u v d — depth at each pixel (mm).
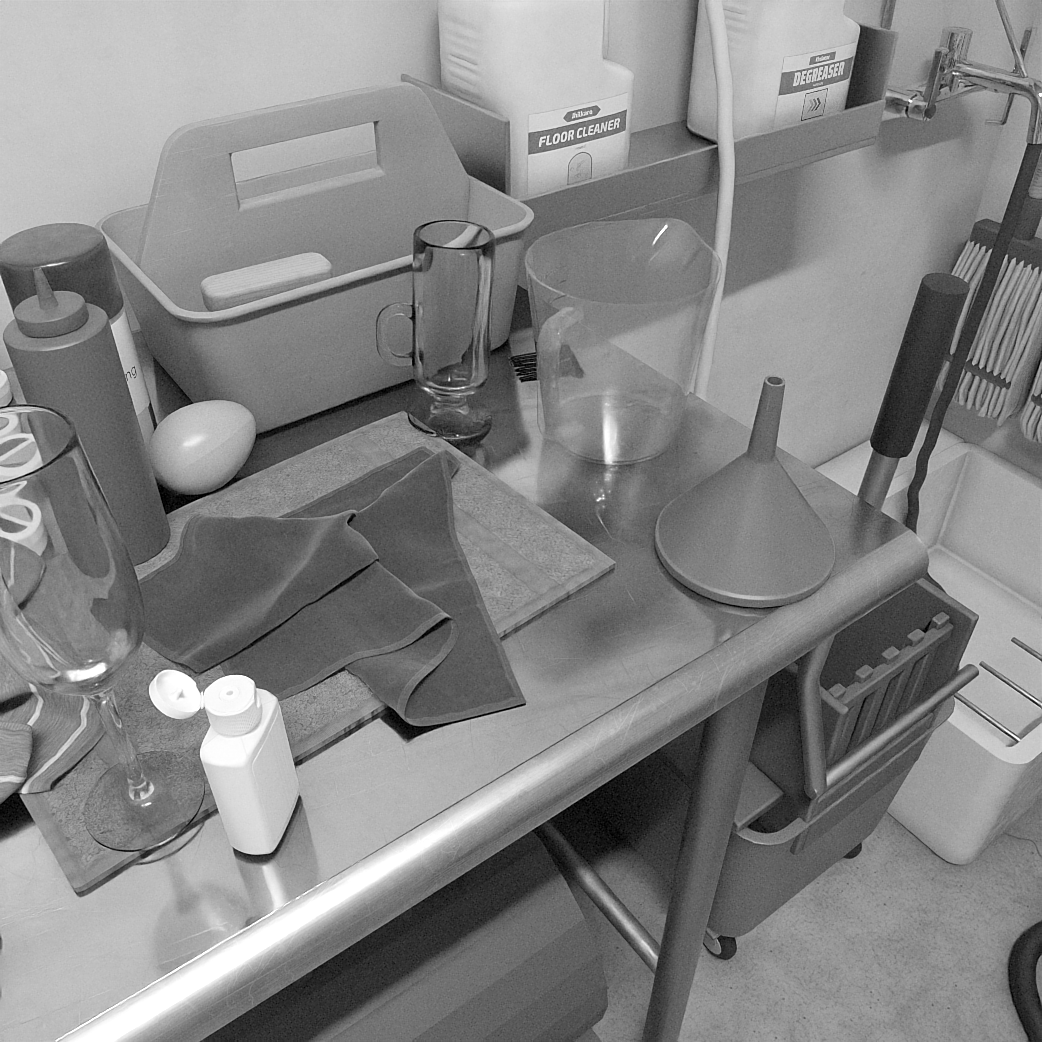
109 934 435
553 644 572
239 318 661
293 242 765
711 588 598
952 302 660
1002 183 1610
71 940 433
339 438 726
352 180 768
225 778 424
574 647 571
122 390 559
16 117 741
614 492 683
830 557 617
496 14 794
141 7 753
